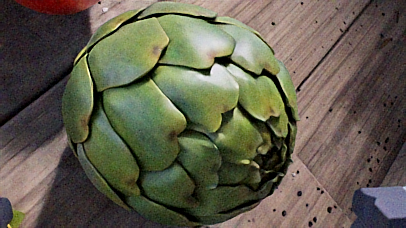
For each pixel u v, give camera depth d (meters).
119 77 0.154
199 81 0.147
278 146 0.163
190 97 0.145
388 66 0.406
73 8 0.205
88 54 0.176
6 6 0.221
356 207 0.096
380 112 0.386
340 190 0.343
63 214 0.212
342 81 0.372
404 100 0.407
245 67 0.156
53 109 0.221
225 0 0.330
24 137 0.211
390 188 0.093
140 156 0.151
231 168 0.153
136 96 0.148
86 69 0.167
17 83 0.215
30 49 0.222
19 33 0.221
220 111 0.147
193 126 0.147
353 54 0.386
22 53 0.220
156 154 0.147
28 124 0.213
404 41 0.427
